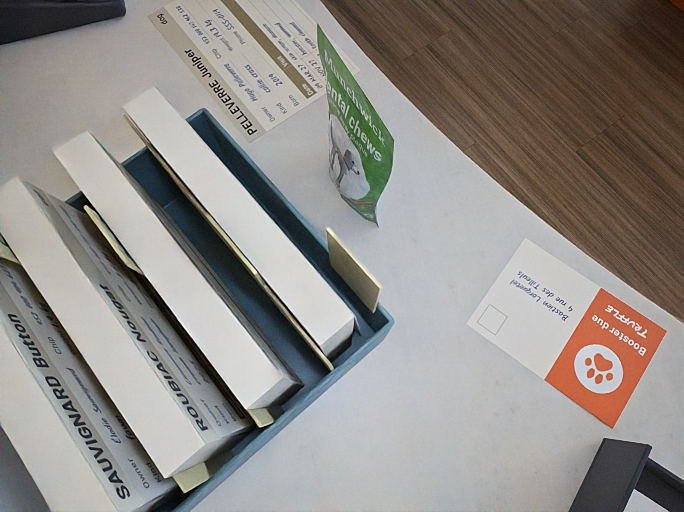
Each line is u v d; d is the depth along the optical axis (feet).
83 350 0.854
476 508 1.222
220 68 1.649
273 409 1.132
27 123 1.588
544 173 4.210
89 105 1.609
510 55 4.608
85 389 0.951
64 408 0.846
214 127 1.275
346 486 1.240
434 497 1.230
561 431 1.278
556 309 1.379
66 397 0.876
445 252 1.438
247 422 1.089
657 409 1.294
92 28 1.710
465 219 1.471
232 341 0.858
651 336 1.354
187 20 1.716
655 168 4.219
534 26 4.715
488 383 1.318
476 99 4.454
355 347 1.332
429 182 1.511
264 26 1.705
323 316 0.871
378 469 1.252
